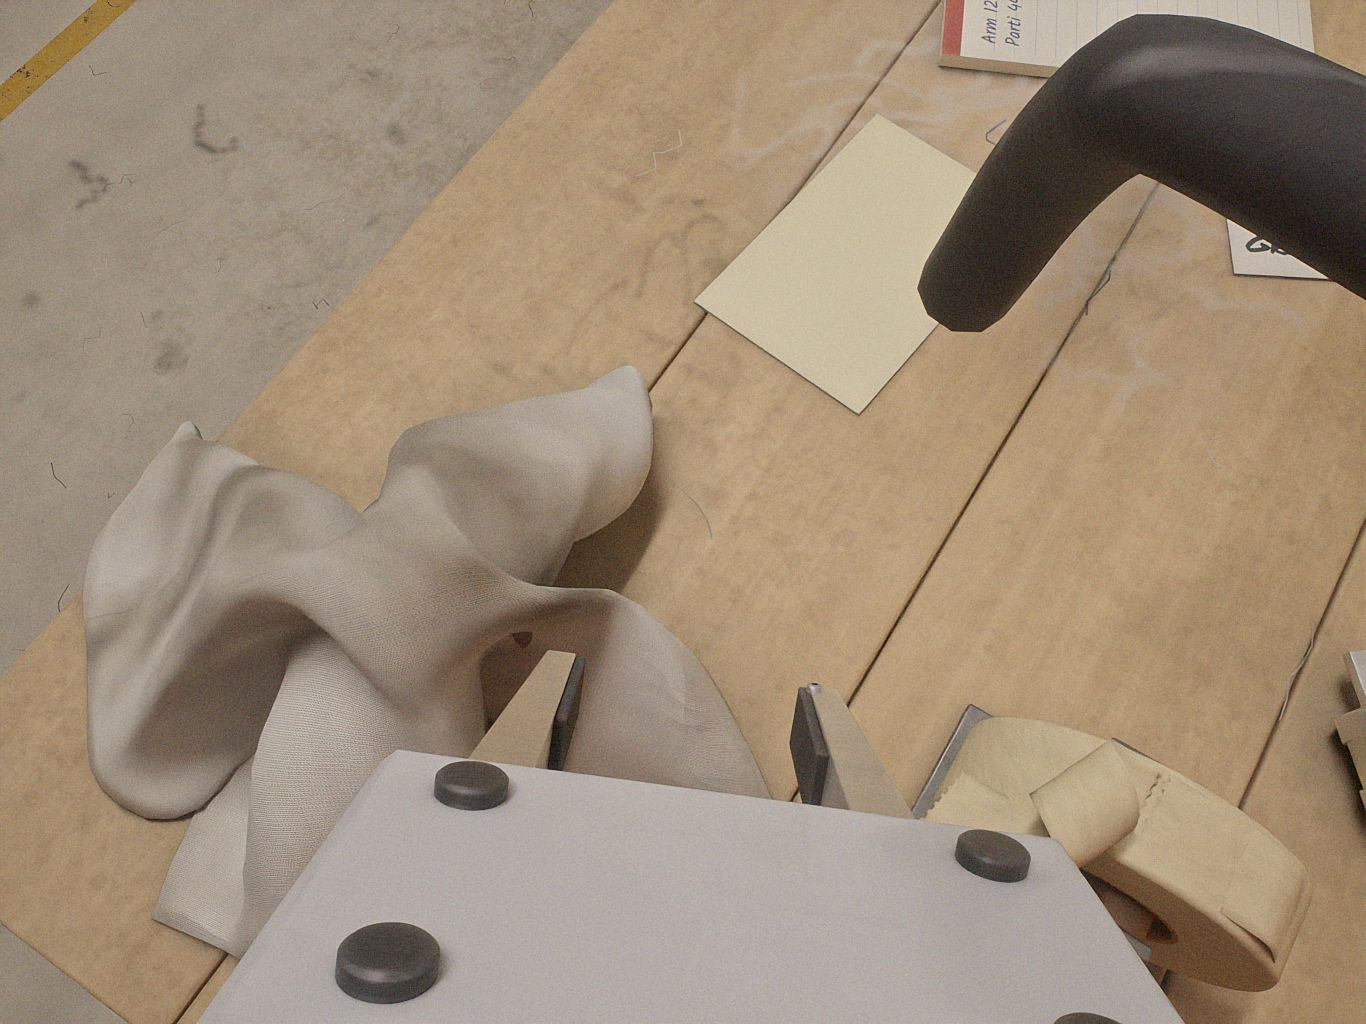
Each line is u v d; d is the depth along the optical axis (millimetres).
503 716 169
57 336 1420
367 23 1628
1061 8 452
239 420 386
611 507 339
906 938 79
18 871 328
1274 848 233
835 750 175
